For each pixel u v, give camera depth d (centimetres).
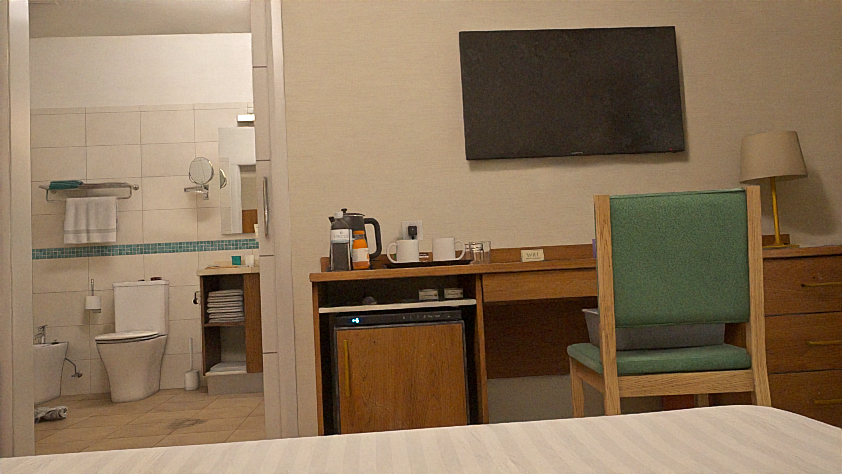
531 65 278.0
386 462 48.2
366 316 221.7
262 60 281.9
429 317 223.2
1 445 257.4
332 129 276.5
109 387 491.8
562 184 281.9
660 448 48.2
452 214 277.6
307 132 275.7
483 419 223.1
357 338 220.8
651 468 43.9
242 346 499.6
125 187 498.0
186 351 497.6
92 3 452.2
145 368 453.3
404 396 220.6
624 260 175.4
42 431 362.3
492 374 271.0
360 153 276.6
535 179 281.2
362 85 278.7
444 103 280.7
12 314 262.1
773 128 290.5
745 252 174.4
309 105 276.5
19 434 262.6
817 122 292.1
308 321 270.3
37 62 505.4
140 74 510.3
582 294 226.6
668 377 176.6
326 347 249.1
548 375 275.8
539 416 274.4
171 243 502.4
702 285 175.1
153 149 506.2
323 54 278.4
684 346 189.6
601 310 175.8
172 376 495.6
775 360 229.6
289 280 269.8
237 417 373.0
